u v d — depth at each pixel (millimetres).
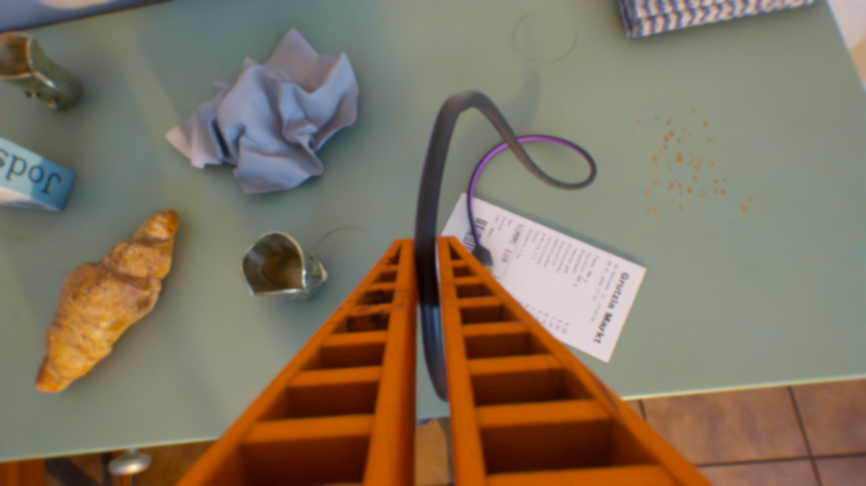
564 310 343
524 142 385
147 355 383
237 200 409
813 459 1038
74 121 458
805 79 365
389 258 86
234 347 374
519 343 57
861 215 333
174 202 418
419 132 401
